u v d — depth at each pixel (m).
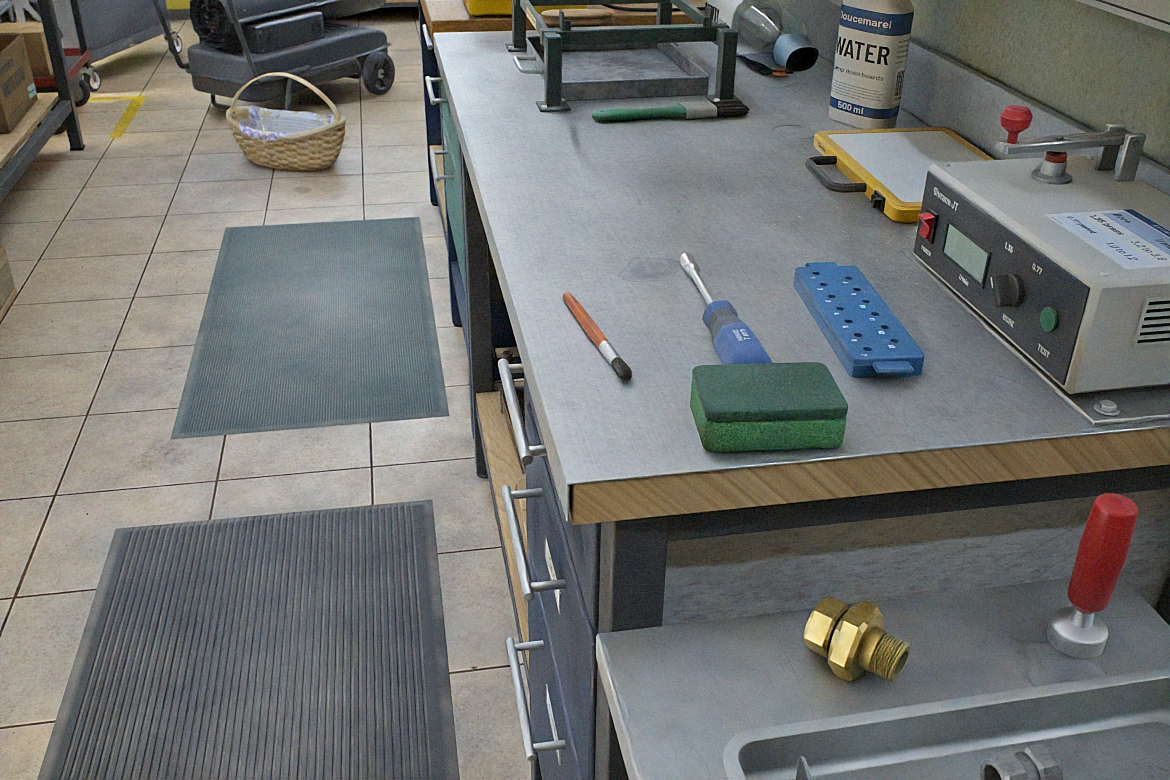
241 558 1.950
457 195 2.163
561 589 0.999
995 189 0.892
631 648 0.720
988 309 0.868
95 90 4.588
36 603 1.846
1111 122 1.066
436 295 2.914
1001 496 0.798
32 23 4.113
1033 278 0.804
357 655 1.743
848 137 1.276
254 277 2.990
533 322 0.887
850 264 0.996
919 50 1.385
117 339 2.677
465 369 2.566
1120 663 0.714
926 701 0.683
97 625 1.796
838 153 1.223
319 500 2.110
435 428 2.340
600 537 0.800
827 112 1.424
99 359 2.586
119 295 2.890
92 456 2.231
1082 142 0.896
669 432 0.745
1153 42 1.000
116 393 2.451
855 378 0.813
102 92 4.597
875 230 1.069
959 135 1.305
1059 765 0.604
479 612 1.840
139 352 2.618
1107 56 1.064
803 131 1.350
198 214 3.400
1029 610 0.757
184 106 4.428
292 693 1.671
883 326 0.855
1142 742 0.651
